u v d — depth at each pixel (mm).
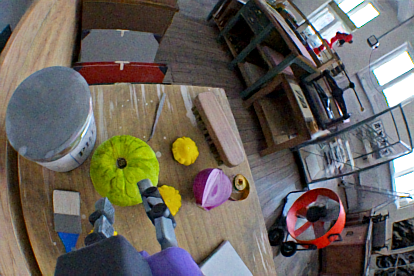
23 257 97
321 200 1464
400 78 1787
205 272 239
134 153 194
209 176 262
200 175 270
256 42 1624
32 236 122
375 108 2563
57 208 160
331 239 1026
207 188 261
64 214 163
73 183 194
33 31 175
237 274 267
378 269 1871
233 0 1774
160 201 115
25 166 150
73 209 175
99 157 176
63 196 172
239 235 319
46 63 309
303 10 3464
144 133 288
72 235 159
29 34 162
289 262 1536
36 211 142
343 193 3359
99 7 535
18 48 136
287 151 2167
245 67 1945
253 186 385
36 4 140
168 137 312
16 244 95
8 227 92
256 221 355
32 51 199
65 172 192
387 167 2360
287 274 1456
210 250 275
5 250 63
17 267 70
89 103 158
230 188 279
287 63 1374
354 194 3170
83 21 560
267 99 1902
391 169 2256
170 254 53
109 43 633
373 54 2218
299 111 1335
